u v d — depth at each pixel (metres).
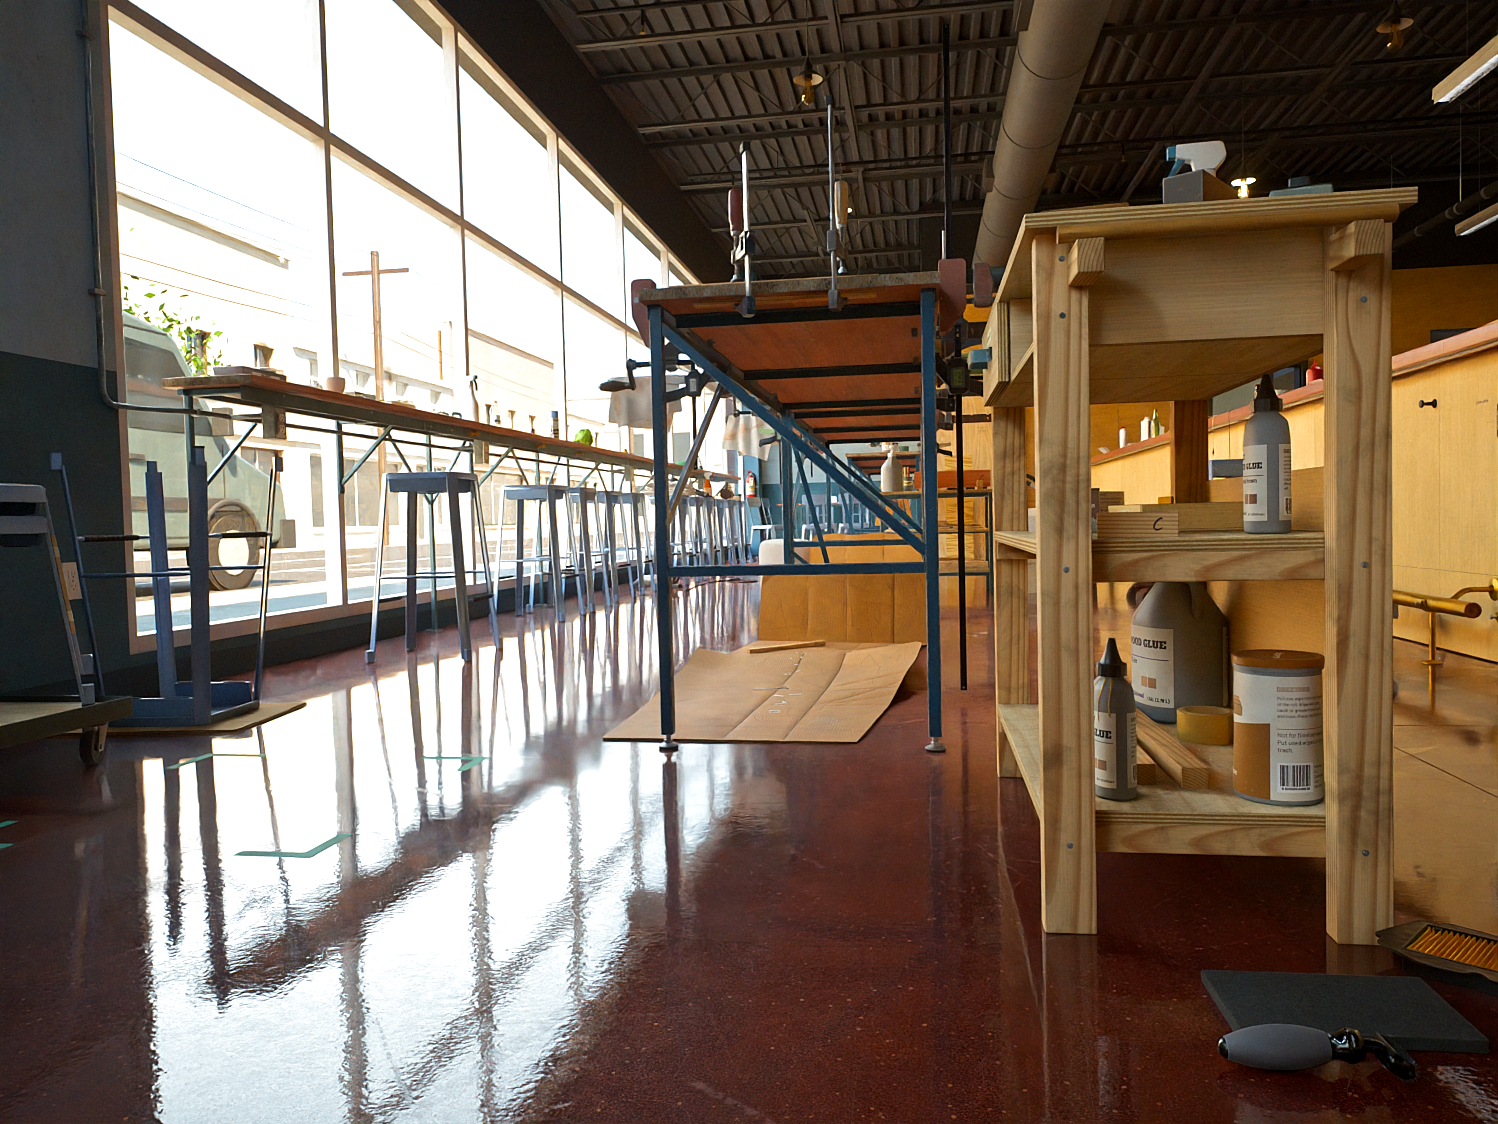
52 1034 1.124
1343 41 7.681
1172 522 1.342
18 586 3.014
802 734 2.569
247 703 3.055
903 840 1.723
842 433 6.286
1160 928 1.335
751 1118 0.934
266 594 3.131
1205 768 1.433
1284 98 9.465
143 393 8.703
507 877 1.590
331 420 4.687
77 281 3.247
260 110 4.292
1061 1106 0.941
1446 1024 1.043
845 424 5.682
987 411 12.164
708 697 3.135
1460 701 2.804
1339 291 1.243
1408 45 8.393
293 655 4.317
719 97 9.035
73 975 1.274
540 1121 0.937
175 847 1.784
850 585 4.411
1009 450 2.090
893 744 2.449
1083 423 1.296
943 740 2.479
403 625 5.237
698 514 9.445
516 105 7.236
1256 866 1.556
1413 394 3.991
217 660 3.852
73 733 2.806
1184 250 1.305
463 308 6.038
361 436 4.671
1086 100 9.302
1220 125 9.990
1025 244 1.344
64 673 3.169
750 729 2.644
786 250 14.390
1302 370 11.654
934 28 7.853
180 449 9.132
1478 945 1.208
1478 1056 1.008
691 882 1.548
